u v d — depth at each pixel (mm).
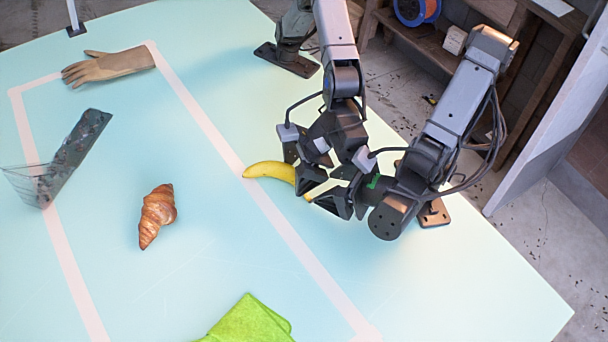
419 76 2688
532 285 862
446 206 979
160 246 834
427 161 699
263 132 1065
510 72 2165
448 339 771
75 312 719
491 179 2184
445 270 869
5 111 1018
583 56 1318
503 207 2070
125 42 1252
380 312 796
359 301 807
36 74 1123
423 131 708
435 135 701
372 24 2807
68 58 1181
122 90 1112
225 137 1041
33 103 1047
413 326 783
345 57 786
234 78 1187
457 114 698
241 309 765
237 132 1056
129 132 1018
